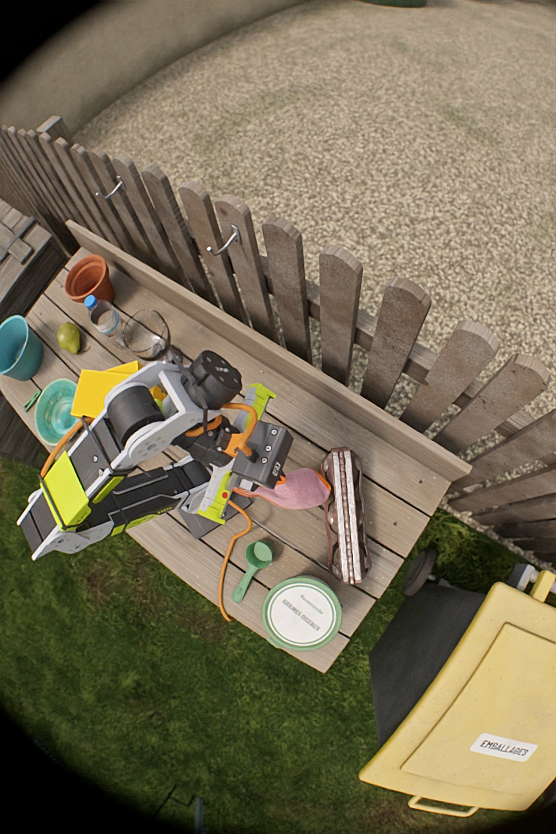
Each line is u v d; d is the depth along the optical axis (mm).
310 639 619
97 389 692
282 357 803
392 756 575
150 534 806
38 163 951
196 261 973
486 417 770
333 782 1198
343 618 764
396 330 704
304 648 612
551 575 703
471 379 689
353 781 1219
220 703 1320
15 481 1597
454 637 772
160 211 813
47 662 1318
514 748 556
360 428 886
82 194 985
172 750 1234
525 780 518
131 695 1318
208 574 785
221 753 1251
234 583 782
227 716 1324
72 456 417
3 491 1576
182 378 452
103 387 694
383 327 722
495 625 666
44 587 1426
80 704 1263
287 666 1403
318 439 878
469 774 540
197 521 802
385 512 834
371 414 777
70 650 1359
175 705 1323
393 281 604
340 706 1331
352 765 1253
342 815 1130
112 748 1173
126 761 1162
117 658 1375
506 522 1303
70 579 1475
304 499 691
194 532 795
